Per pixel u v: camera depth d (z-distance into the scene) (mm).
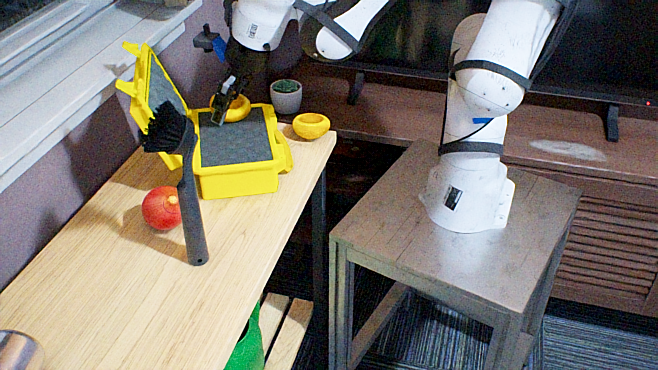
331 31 918
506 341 1133
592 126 1602
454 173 1188
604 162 1476
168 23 1277
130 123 1312
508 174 1397
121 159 1302
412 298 1818
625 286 1628
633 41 1481
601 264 1612
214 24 1622
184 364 807
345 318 1370
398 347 1739
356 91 1715
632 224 1512
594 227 1546
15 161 918
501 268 1163
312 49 946
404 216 1281
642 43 1478
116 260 957
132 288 911
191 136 809
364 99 1711
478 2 1527
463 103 1148
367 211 1294
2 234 1003
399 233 1240
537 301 1541
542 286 1509
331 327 1406
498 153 1141
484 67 986
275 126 1175
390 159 1825
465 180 1184
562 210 1297
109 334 845
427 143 1495
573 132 1579
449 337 1767
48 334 845
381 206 1307
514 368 1520
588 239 1575
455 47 1107
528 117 1637
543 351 1733
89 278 927
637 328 1795
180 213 977
